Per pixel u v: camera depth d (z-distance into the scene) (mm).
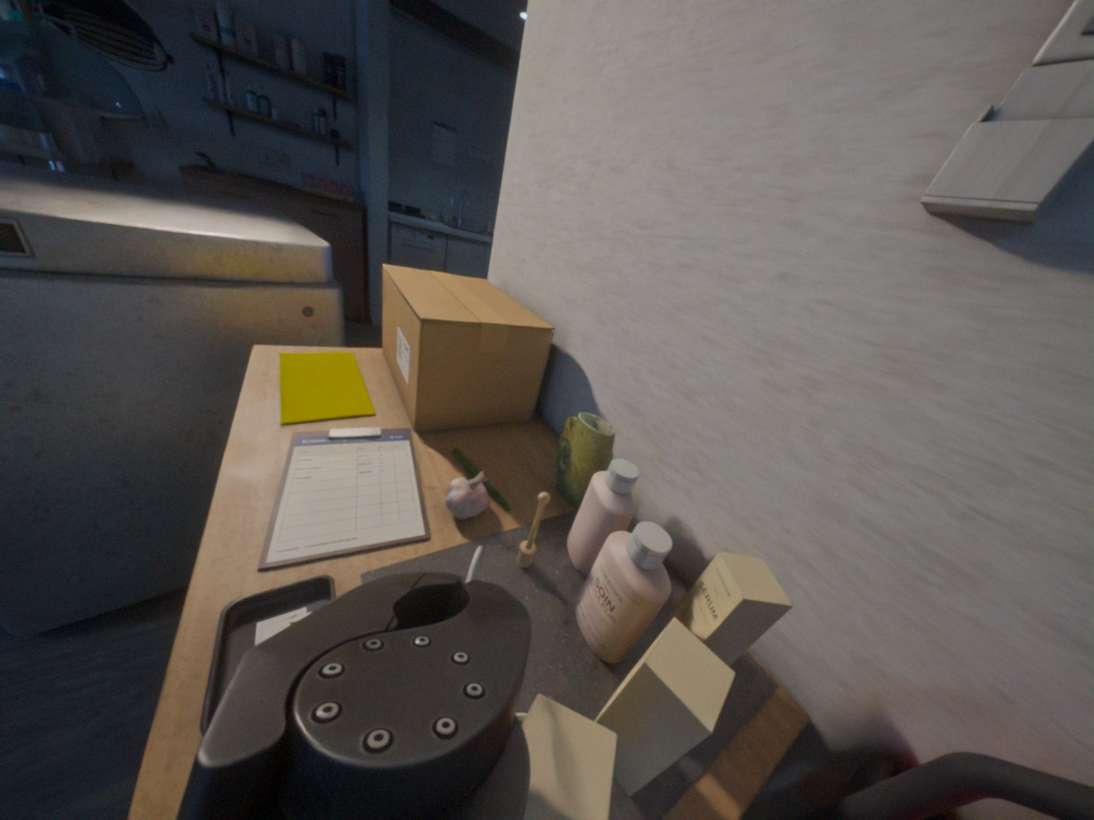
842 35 279
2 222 512
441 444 552
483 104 3017
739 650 314
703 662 221
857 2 270
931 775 197
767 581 294
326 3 2303
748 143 344
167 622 897
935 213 245
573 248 588
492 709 74
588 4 514
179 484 807
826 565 316
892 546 277
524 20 2125
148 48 1830
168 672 250
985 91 223
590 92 524
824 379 307
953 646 254
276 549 342
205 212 812
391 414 589
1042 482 216
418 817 59
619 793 252
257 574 321
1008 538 229
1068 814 158
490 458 552
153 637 865
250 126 2428
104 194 723
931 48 240
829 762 327
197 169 2126
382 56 2136
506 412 641
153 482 771
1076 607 210
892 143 260
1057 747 219
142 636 862
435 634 98
